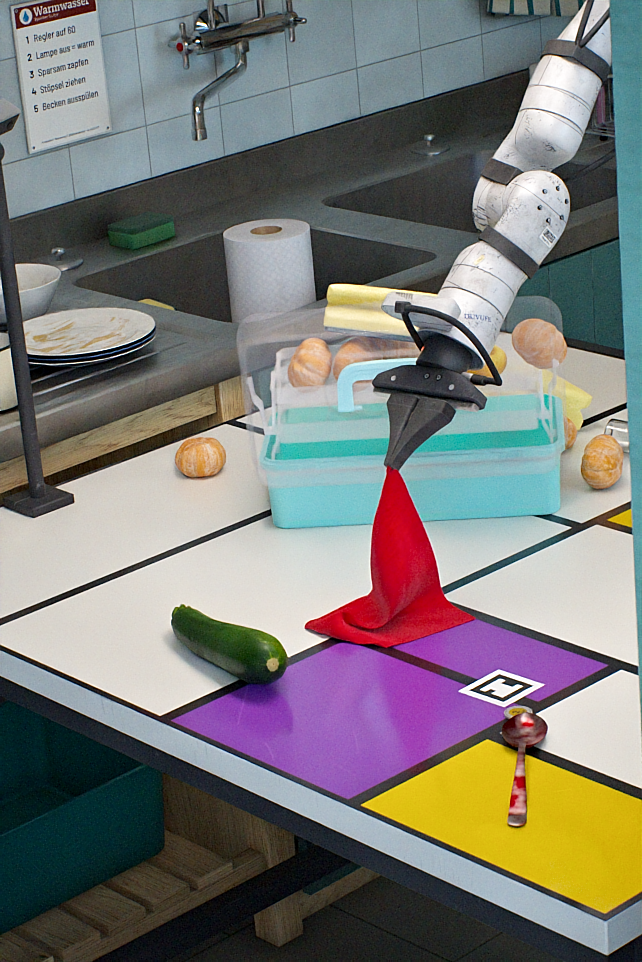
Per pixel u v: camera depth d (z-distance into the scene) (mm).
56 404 2990
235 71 3705
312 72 3957
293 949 3472
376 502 2679
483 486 2664
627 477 2759
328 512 2688
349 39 3999
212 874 3363
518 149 2472
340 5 3970
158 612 2514
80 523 2769
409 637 2401
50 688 2407
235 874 3402
